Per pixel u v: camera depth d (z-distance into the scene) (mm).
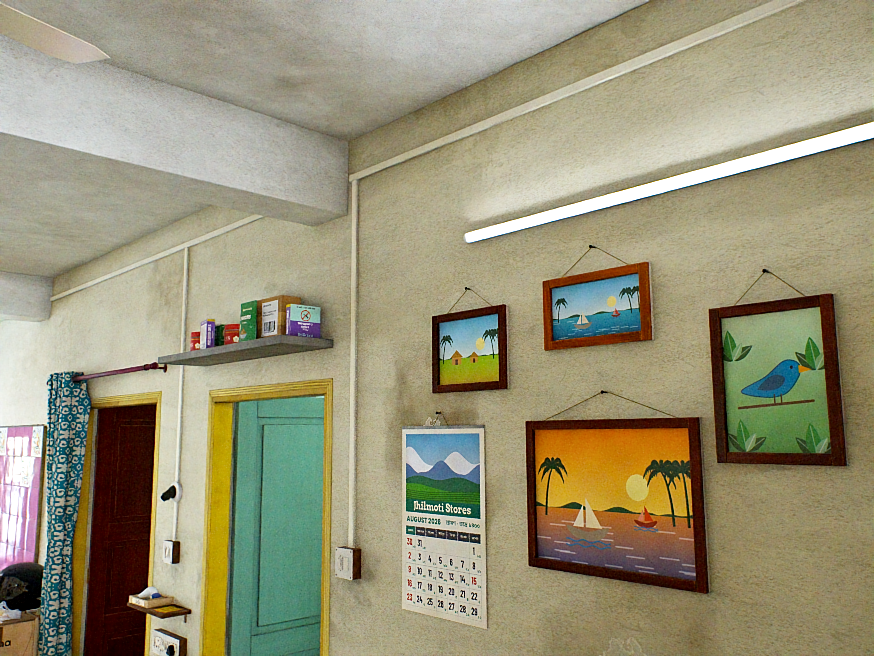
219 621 3300
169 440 3681
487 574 2137
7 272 5021
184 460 3547
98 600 4597
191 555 3411
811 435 1534
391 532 2448
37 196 3443
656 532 1761
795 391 1564
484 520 2157
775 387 1594
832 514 1504
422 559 2326
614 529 1842
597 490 1886
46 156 2185
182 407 3608
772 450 1587
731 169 1690
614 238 1932
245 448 3480
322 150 2729
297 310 2756
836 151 1561
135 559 4766
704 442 1709
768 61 1682
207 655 3249
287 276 3043
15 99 2042
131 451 4818
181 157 2352
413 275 2485
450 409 2303
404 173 2566
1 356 5953
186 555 3446
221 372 3367
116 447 4767
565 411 1993
